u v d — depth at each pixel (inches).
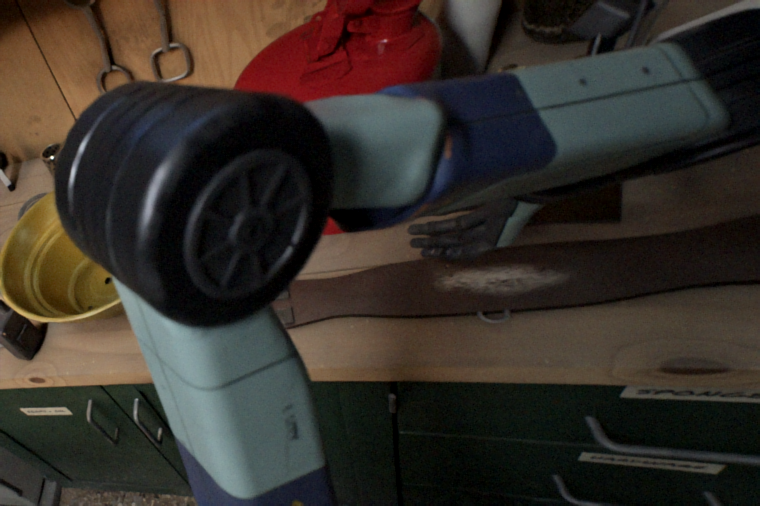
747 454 27.44
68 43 39.99
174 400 11.93
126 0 36.89
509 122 11.27
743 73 14.16
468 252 23.22
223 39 38.03
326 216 8.81
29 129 47.20
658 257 23.59
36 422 43.69
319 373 26.66
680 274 23.02
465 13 30.02
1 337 31.79
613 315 23.32
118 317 33.42
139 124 8.05
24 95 44.35
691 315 22.56
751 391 23.56
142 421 38.76
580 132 11.82
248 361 10.10
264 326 9.87
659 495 32.57
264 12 36.32
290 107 7.53
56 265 36.32
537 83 11.95
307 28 28.91
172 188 7.12
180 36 38.27
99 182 8.40
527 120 11.46
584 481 33.04
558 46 32.21
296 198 8.20
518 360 23.42
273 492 12.47
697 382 22.28
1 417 43.99
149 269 7.59
